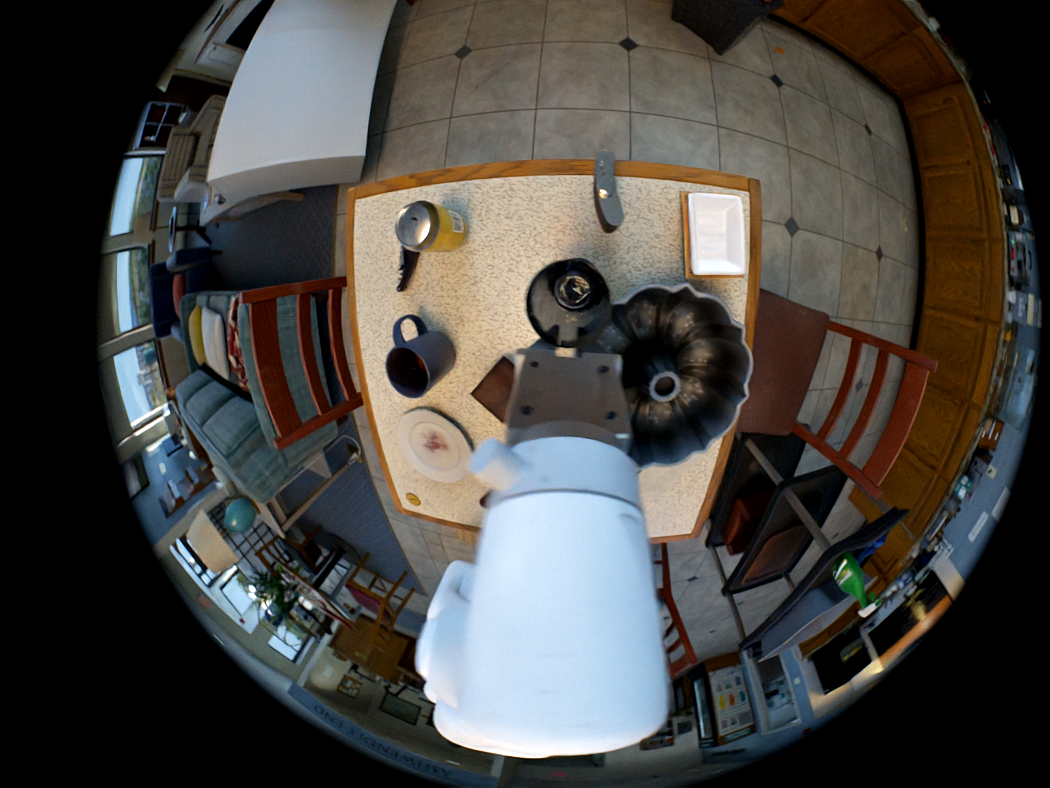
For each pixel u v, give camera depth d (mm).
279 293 465
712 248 397
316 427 563
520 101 1052
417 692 1859
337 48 633
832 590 401
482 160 1113
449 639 65
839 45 640
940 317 762
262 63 386
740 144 1023
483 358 476
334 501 1632
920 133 610
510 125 1077
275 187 796
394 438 526
